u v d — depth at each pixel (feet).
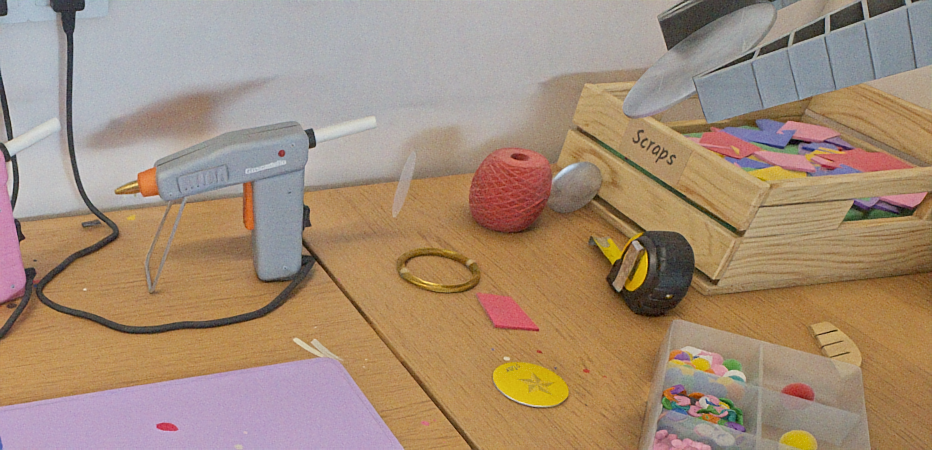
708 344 2.345
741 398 2.100
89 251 2.734
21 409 2.124
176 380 2.214
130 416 2.101
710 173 2.467
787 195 2.341
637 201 2.761
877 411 2.119
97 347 2.340
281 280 2.614
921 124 2.748
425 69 2.977
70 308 2.456
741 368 2.179
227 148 2.301
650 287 2.371
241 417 2.097
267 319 2.446
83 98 2.748
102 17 2.600
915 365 2.267
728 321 2.433
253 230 2.515
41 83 2.684
